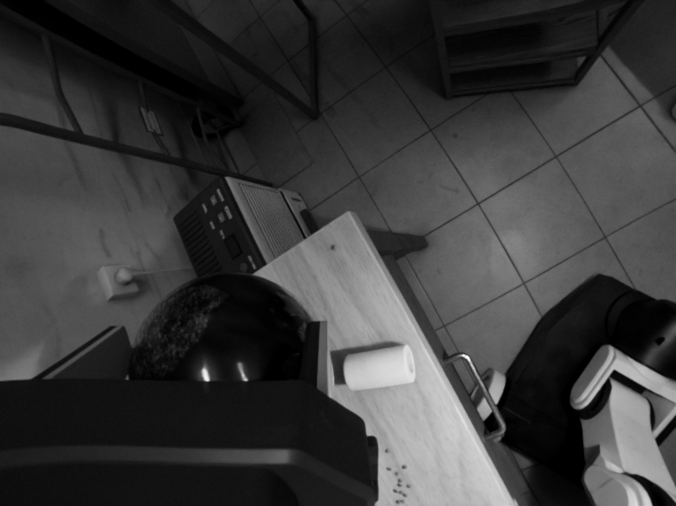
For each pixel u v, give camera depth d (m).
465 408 0.469
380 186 1.328
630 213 1.018
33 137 0.809
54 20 1.099
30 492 0.054
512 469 1.142
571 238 1.091
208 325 0.137
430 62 1.240
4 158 0.720
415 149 1.276
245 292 0.159
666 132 0.973
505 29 0.913
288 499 0.060
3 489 0.055
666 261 0.984
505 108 1.153
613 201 1.036
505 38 0.914
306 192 1.439
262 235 0.961
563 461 0.944
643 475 0.618
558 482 1.113
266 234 0.984
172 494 0.054
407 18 1.262
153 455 0.060
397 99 1.292
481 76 1.118
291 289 0.459
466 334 1.230
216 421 0.068
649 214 0.998
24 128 0.581
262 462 0.060
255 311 0.149
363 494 0.065
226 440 0.063
